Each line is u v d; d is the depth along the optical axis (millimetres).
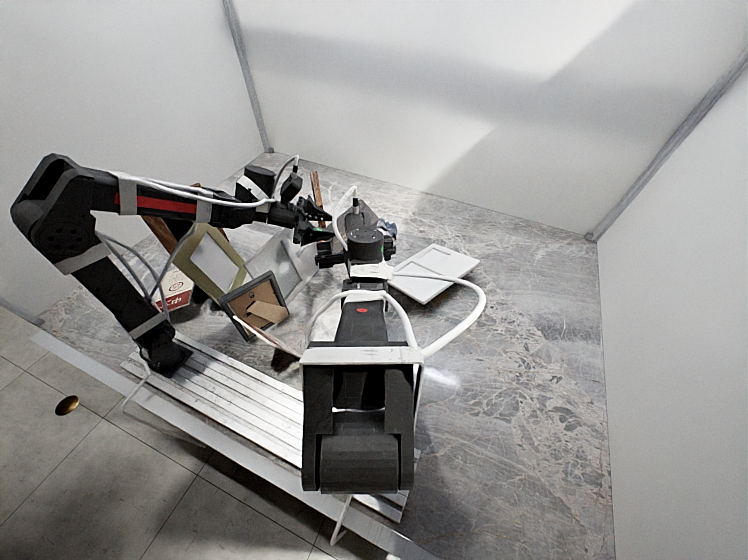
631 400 599
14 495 1241
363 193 1159
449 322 796
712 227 553
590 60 715
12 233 685
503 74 804
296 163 588
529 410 657
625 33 662
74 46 677
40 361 1608
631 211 861
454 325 791
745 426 387
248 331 731
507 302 843
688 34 627
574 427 637
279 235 734
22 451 1341
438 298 839
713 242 539
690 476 433
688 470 438
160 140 915
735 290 466
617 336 718
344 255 588
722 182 568
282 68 1047
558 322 805
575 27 686
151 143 894
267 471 576
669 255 640
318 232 669
